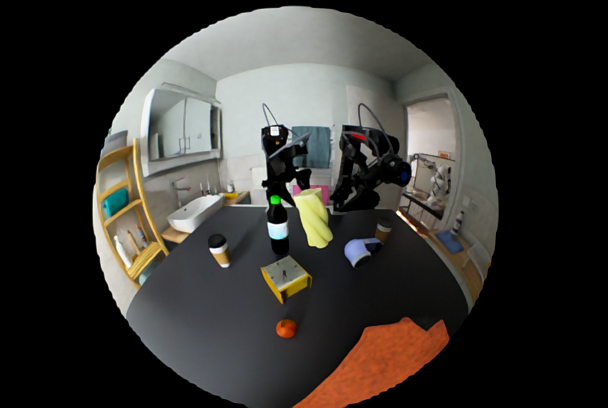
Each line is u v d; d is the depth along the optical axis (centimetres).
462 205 40.2
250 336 17.8
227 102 115.0
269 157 34.0
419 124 187.1
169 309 16.5
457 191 45.6
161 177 66.7
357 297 26.5
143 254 39.4
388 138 22.9
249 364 11.2
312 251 45.1
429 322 8.0
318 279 33.8
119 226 25.3
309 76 98.8
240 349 14.2
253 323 21.0
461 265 22.3
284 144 31.7
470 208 30.6
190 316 17.9
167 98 37.2
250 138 137.5
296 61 85.2
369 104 93.4
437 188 99.0
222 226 60.3
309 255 43.3
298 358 13.7
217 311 22.0
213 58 48.1
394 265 33.7
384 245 44.0
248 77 99.4
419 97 55.0
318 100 113.6
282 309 25.2
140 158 41.0
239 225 61.6
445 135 130.2
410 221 216.0
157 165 53.8
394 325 11.6
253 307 25.1
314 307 25.6
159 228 66.2
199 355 9.0
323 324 21.1
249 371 9.6
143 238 43.8
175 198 82.1
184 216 86.9
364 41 30.2
